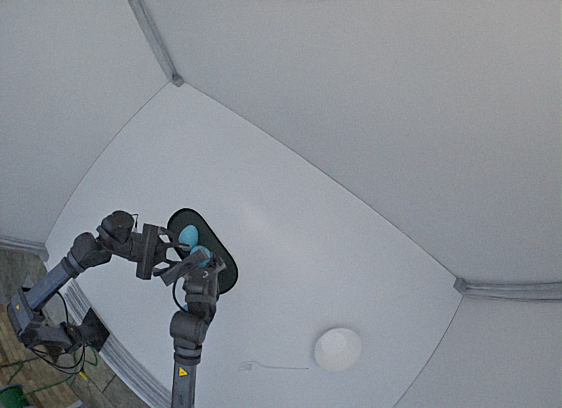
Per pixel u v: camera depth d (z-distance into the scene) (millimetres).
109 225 358
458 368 390
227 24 389
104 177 693
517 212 255
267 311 588
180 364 297
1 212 346
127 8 430
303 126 568
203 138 740
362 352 550
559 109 101
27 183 437
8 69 200
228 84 625
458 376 367
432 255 629
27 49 226
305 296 603
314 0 243
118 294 576
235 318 579
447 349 490
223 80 621
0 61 160
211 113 772
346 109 411
